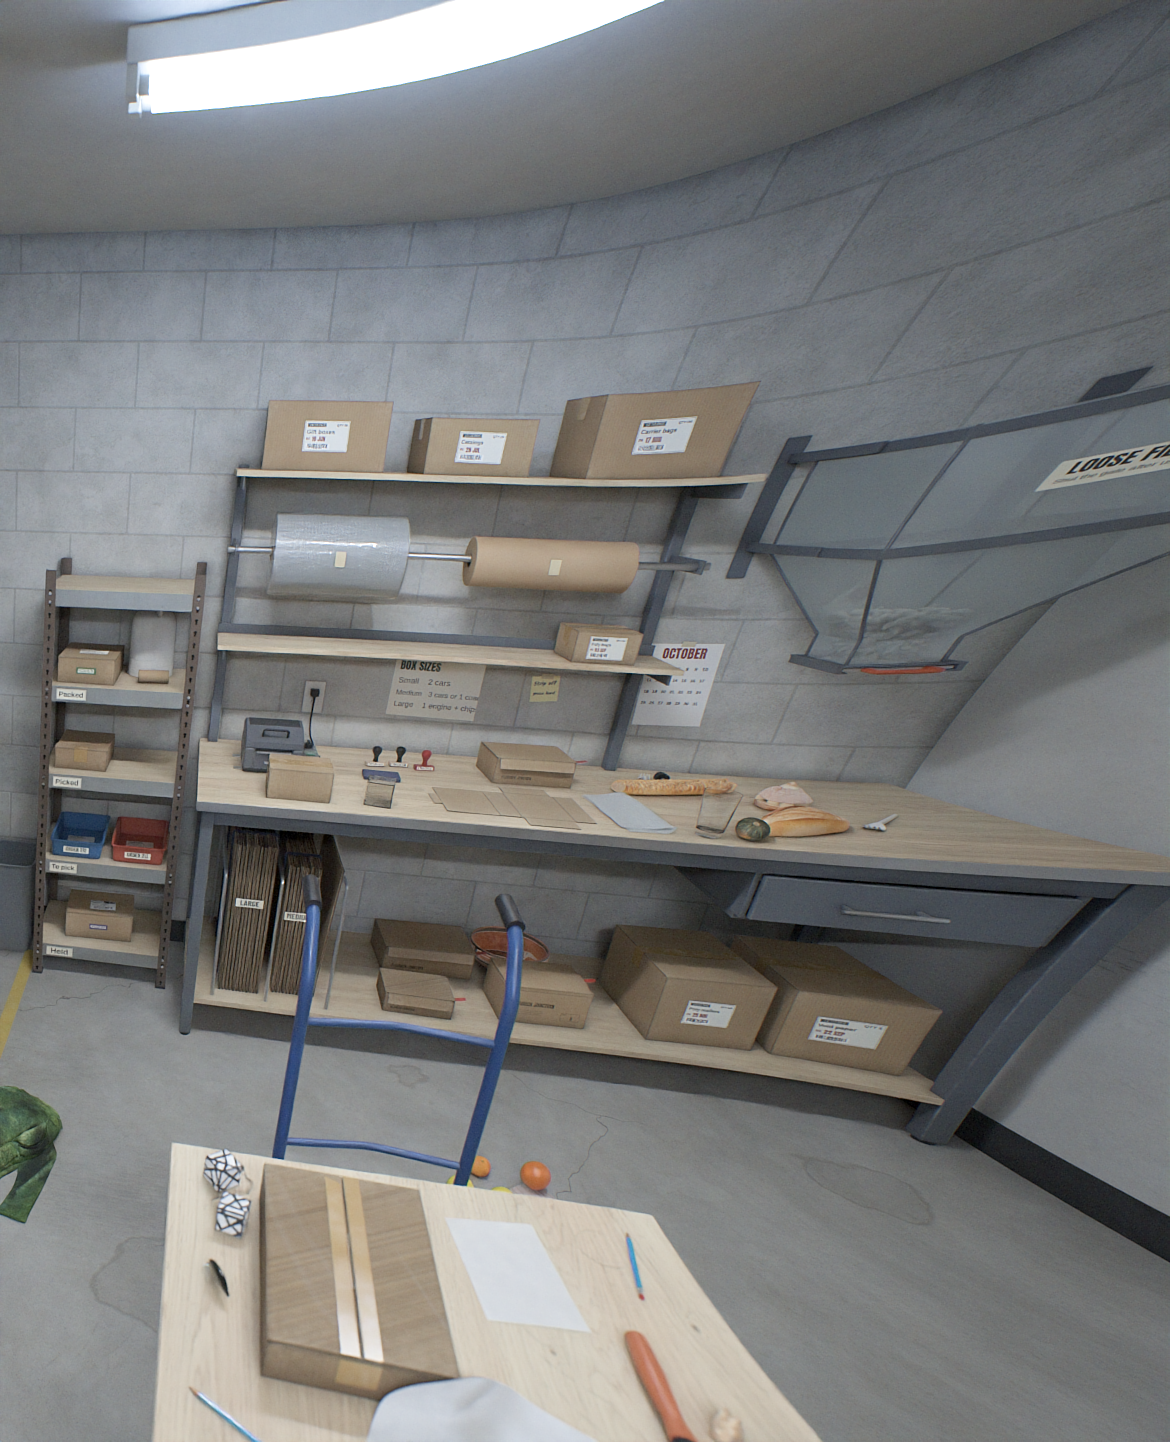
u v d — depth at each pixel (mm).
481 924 3563
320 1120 2846
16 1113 2675
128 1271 2314
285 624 3288
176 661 3418
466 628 3168
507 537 3034
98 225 2854
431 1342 1093
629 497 2918
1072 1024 2704
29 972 3616
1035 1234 2611
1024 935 2576
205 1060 3115
